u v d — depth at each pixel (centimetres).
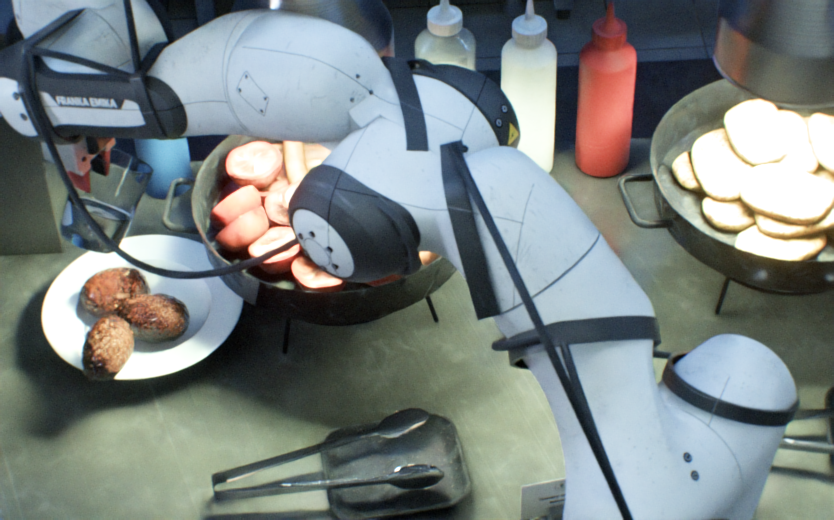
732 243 199.3
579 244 138.3
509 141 148.2
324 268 144.3
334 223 140.2
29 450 193.6
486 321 205.4
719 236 200.2
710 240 193.7
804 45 175.2
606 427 138.4
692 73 382.5
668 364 145.9
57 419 196.6
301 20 147.7
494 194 136.9
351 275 143.4
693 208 203.6
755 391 144.4
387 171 141.4
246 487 185.3
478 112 146.4
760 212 198.0
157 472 190.8
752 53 178.2
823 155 199.6
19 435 195.1
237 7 177.6
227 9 406.2
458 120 145.2
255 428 194.8
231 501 187.7
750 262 192.3
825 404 192.8
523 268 137.2
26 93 161.3
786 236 196.8
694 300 206.8
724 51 182.3
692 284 208.7
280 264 195.1
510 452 191.3
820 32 174.6
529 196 137.4
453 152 138.7
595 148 219.2
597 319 137.7
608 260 139.8
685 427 140.3
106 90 155.8
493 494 187.3
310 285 192.4
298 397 197.9
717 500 140.1
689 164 206.8
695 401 141.6
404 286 190.9
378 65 146.7
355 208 139.8
